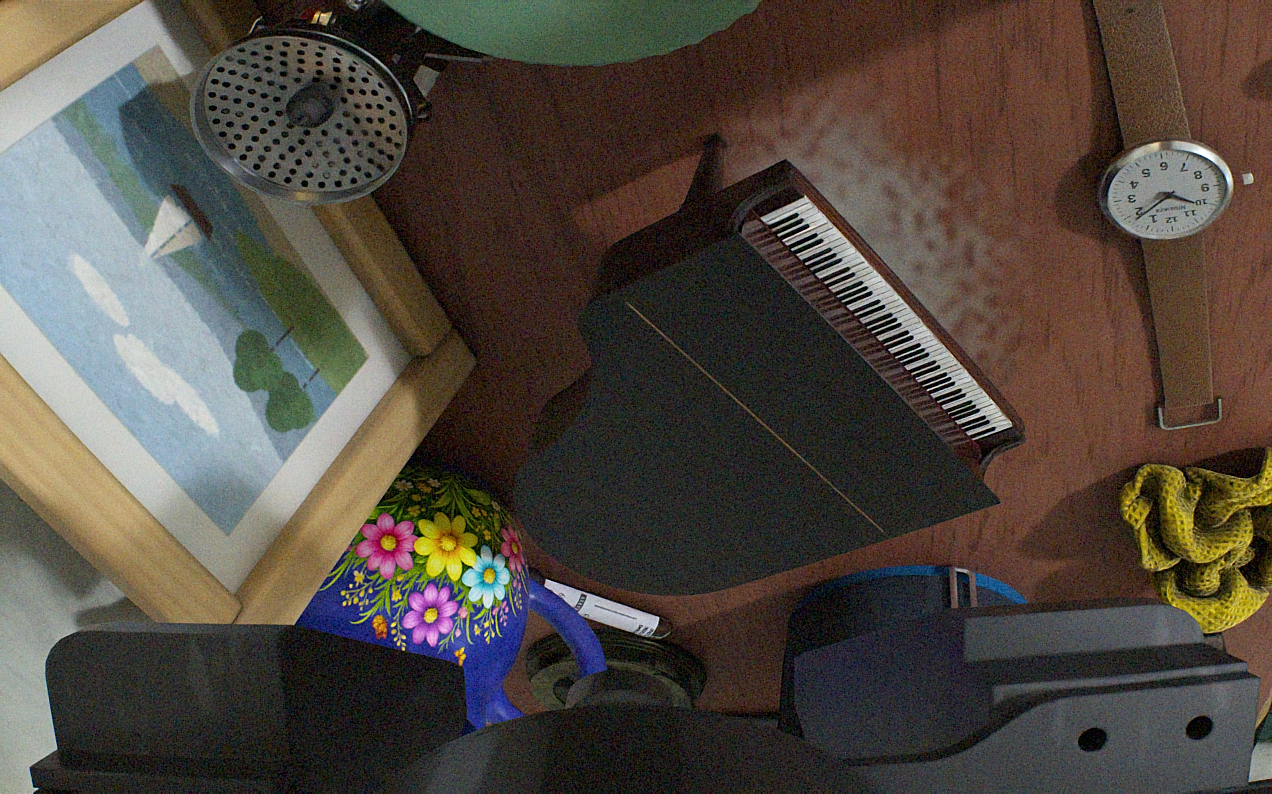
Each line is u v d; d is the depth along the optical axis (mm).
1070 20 283
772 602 497
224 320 308
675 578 355
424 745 170
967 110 309
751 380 288
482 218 359
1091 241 336
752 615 506
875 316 294
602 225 356
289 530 325
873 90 308
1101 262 342
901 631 144
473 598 392
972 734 113
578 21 224
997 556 456
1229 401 377
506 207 355
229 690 124
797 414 295
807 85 310
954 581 452
